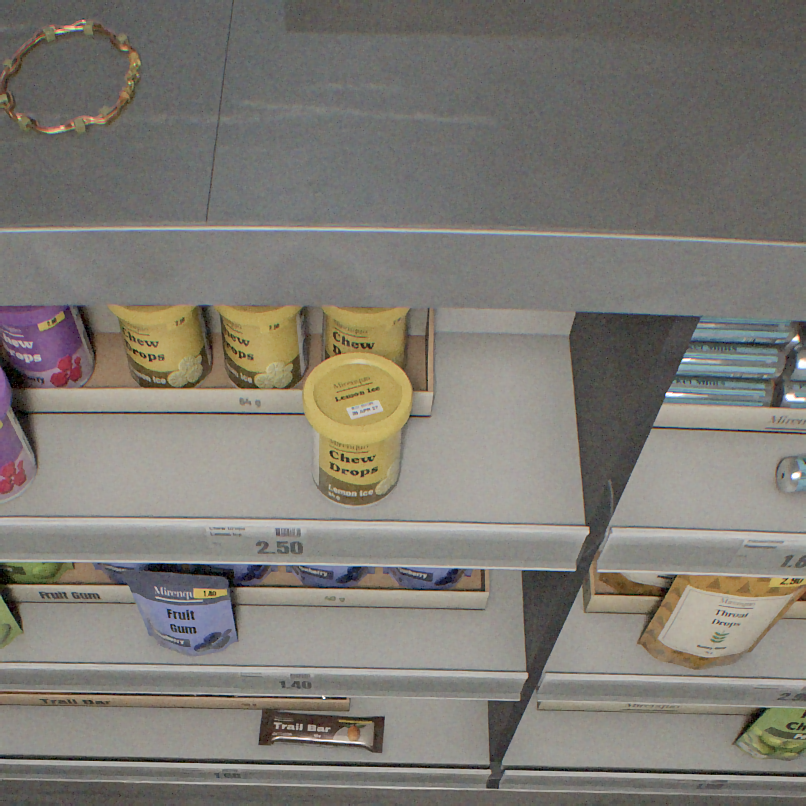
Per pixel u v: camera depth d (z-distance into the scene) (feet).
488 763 3.296
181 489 2.036
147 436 2.083
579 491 2.028
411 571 2.637
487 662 2.659
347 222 1.217
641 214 1.221
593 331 1.949
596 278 1.279
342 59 1.329
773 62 1.329
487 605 2.718
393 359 2.008
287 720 3.296
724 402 2.030
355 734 3.276
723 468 2.047
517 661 2.660
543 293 1.307
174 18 1.365
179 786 3.488
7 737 3.340
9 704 3.374
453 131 1.275
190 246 1.248
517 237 1.221
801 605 2.626
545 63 1.325
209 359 2.088
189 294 1.325
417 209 1.224
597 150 1.262
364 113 1.288
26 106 1.302
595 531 1.991
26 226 1.226
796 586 2.313
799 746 3.170
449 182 1.241
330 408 1.797
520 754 3.306
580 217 1.219
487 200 1.229
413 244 1.237
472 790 3.446
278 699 3.294
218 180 1.245
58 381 2.059
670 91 1.305
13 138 1.279
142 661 2.667
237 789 3.503
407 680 2.665
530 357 2.150
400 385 1.808
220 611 2.503
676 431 2.080
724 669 2.649
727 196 1.233
